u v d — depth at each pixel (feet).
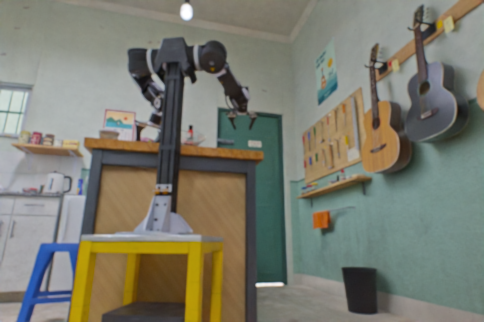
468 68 5.112
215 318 3.336
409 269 6.047
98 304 3.552
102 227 3.777
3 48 10.150
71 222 7.911
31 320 5.731
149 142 4.006
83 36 10.980
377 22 7.589
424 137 5.315
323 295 8.537
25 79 10.071
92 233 3.656
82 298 2.665
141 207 3.958
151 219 3.193
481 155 4.792
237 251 4.129
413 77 5.761
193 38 12.146
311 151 10.601
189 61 3.713
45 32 10.660
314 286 9.803
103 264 3.674
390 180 6.749
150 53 3.784
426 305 5.587
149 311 2.910
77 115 10.197
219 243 3.458
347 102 8.577
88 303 2.732
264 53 12.855
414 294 5.883
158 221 3.229
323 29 10.464
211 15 11.998
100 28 11.231
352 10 8.750
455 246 5.116
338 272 8.518
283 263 10.781
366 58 7.934
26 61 10.232
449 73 5.154
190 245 2.667
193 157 4.191
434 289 5.455
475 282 4.744
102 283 3.619
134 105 10.796
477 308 4.685
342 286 8.264
